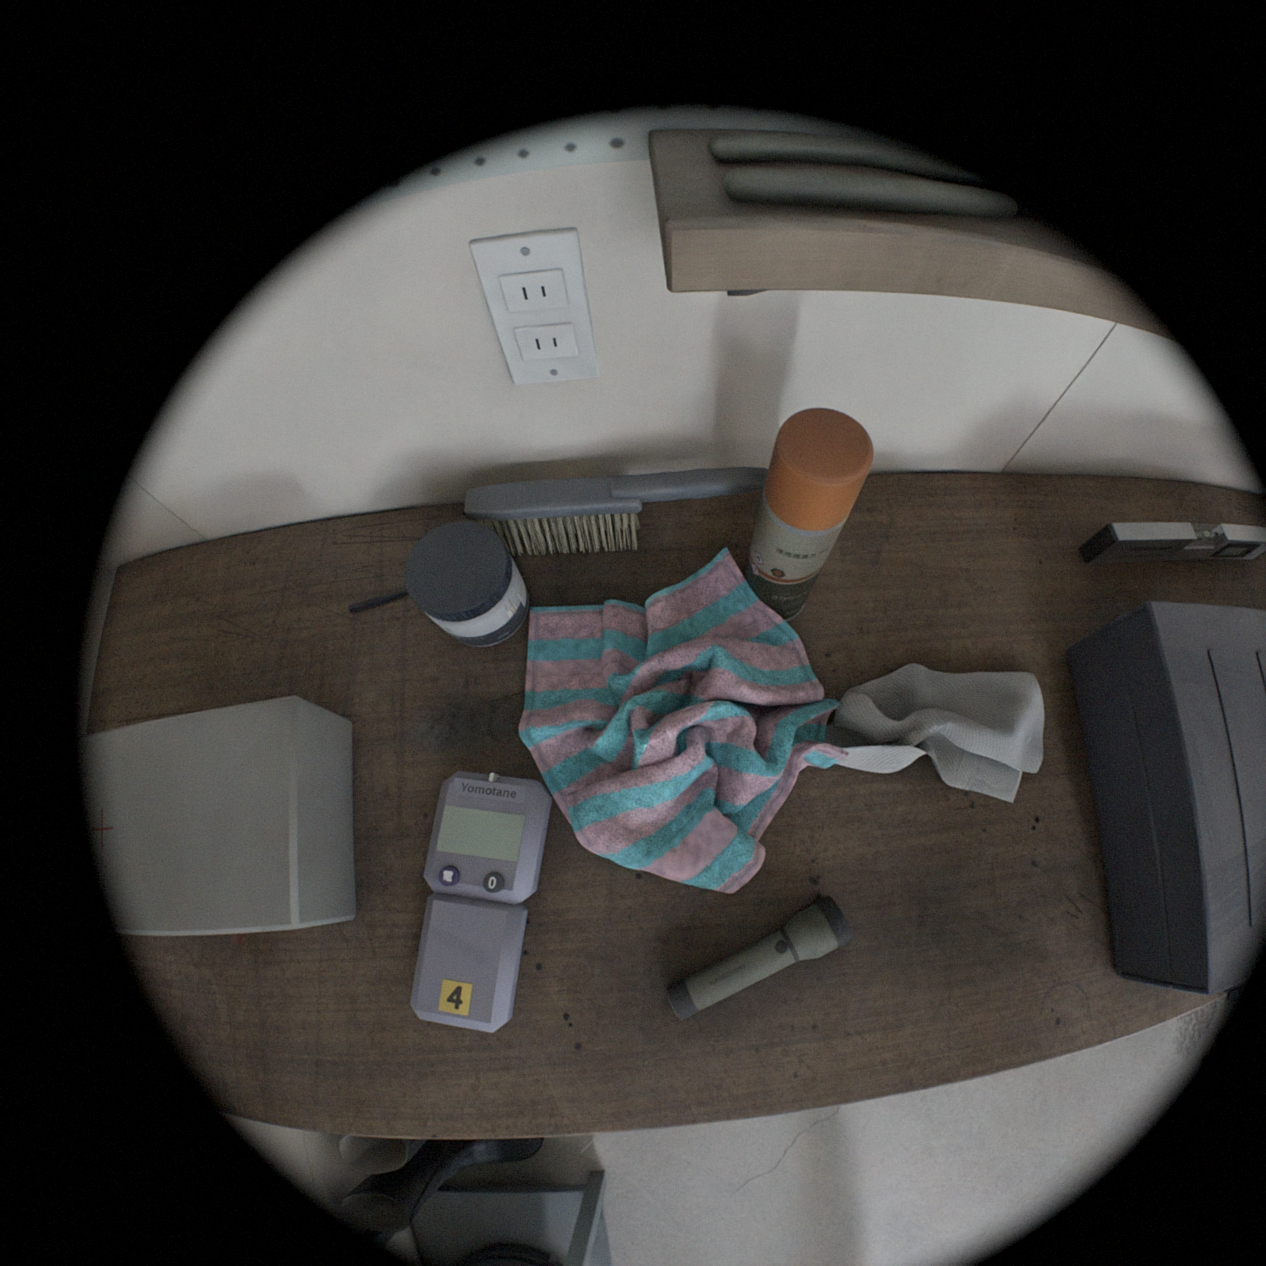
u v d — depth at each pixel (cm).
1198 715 37.8
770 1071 41.4
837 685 49.7
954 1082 41.3
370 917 43.5
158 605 50.3
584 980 42.8
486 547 43.9
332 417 41.1
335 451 44.9
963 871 45.7
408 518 53.2
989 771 47.9
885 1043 42.0
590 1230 87.3
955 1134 112.6
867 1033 42.2
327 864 40.3
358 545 52.3
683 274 19.6
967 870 45.7
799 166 21.5
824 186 19.2
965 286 20.4
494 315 34.3
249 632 49.7
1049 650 51.3
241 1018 40.7
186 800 37.1
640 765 43.3
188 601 50.4
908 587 52.5
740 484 46.6
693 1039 41.9
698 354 40.4
